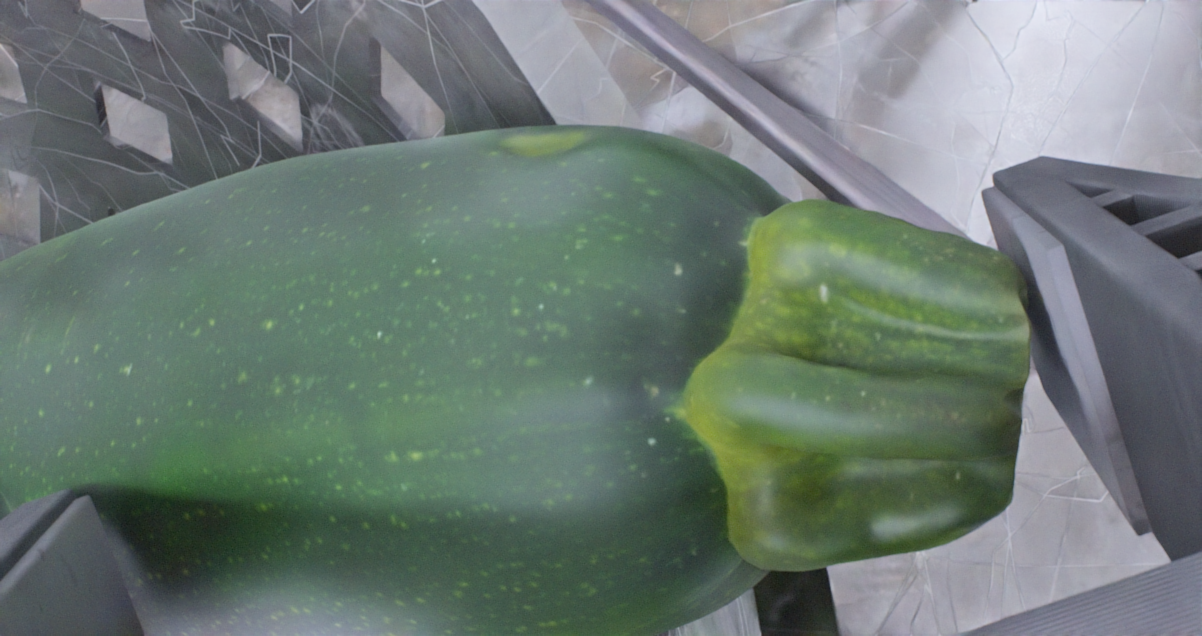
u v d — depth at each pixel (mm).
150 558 192
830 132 321
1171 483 142
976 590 299
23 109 287
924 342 166
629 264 168
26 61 281
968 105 318
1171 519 147
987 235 313
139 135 338
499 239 171
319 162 191
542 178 174
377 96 242
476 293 170
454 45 220
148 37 342
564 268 168
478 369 169
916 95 320
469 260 172
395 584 178
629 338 167
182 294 190
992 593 299
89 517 190
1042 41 319
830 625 189
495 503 170
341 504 177
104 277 202
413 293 173
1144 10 318
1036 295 171
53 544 179
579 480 167
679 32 322
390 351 173
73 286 206
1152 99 314
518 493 169
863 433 160
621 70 328
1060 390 176
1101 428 158
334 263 179
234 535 185
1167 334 125
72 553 183
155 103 273
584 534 169
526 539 170
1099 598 70
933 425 160
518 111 215
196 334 187
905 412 160
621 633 177
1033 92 317
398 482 173
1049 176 176
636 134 177
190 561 189
